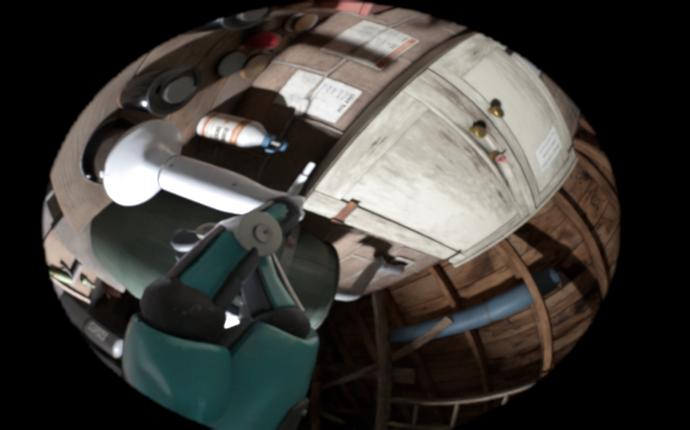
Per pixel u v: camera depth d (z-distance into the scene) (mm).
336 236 846
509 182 281
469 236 458
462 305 1000
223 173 145
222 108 301
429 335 845
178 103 94
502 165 250
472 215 387
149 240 239
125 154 72
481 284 936
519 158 221
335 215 392
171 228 278
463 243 487
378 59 226
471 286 1000
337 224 782
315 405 765
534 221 668
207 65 100
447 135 232
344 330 2019
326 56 230
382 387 624
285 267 379
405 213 391
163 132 108
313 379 1216
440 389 580
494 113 145
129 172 91
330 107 386
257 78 284
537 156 199
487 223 409
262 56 173
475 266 1024
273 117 411
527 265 663
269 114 401
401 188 337
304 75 289
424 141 250
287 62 243
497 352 498
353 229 806
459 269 1130
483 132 181
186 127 239
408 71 210
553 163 188
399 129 232
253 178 592
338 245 903
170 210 299
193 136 292
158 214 275
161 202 296
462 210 375
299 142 488
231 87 242
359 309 1908
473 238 467
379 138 249
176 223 291
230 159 521
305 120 421
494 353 514
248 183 156
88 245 143
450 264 1206
